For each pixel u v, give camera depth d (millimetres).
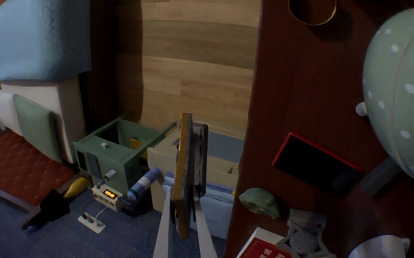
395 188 308
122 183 1255
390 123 144
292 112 341
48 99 1301
